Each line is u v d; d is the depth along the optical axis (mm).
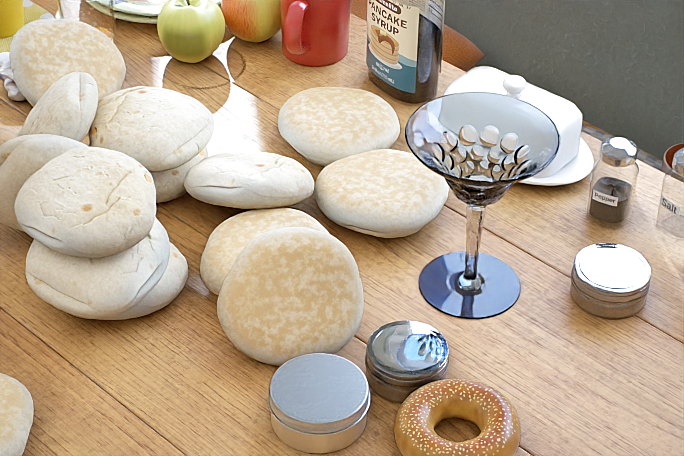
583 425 1244
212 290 1339
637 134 2071
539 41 2123
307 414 1200
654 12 1951
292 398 1213
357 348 1314
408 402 1220
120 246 1263
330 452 1217
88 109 1427
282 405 1207
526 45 2145
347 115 1517
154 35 1715
